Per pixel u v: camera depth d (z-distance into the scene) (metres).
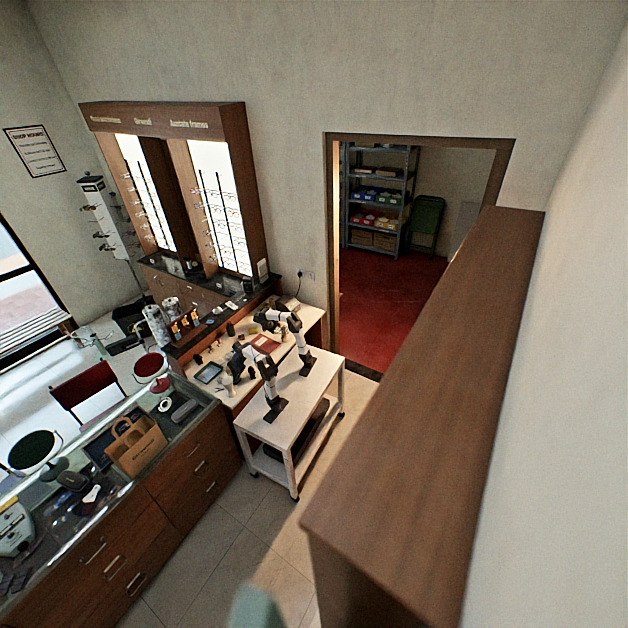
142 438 1.631
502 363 0.765
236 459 2.410
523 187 1.678
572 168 1.025
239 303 2.653
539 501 0.289
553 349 0.423
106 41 2.728
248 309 2.911
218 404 2.003
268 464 2.366
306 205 2.498
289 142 2.284
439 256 5.074
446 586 0.456
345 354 3.509
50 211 3.544
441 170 4.410
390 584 0.460
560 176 1.379
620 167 0.437
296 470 2.319
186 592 2.002
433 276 4.629
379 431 0.645
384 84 1.772
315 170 2.290
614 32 1.284
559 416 0.312
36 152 3.309
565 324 0.408
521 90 1.493
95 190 3.469
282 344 2.585
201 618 1.909
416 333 0.866
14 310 4.578
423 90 1.690
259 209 2.768
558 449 0.286
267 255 3.051
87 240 3.923
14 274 3.499
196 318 2.392
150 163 2.959
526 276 1.049
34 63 3.146
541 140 1.545
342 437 2.739
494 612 0.316
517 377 0.621
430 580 0.461
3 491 2.130
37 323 3.570
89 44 2.855
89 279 4.072
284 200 2.590
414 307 4.087
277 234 2.838
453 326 0.879
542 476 0.302
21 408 3.202
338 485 0.568
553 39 1.369
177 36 2.328
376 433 0.642
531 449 0.365
